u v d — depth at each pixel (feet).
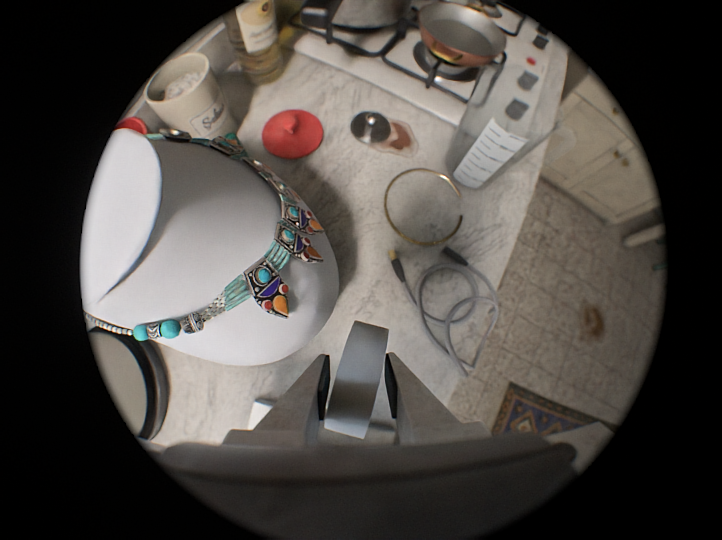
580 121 3.456
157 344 1.031
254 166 0.692
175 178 0.414
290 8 1.454
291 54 1.430
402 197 1.303
